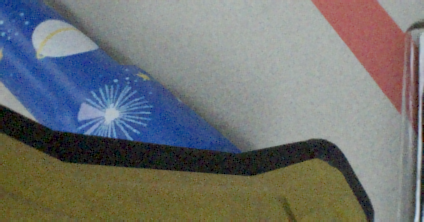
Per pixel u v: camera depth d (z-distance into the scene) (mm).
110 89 267
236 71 287
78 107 266
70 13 345
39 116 290
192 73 299
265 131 277
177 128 252
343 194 81
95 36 334
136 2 321
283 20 277
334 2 265
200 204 52
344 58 261
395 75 248
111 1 330
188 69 301
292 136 270
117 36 326
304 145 84
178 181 53
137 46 318
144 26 317
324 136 262
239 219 56
